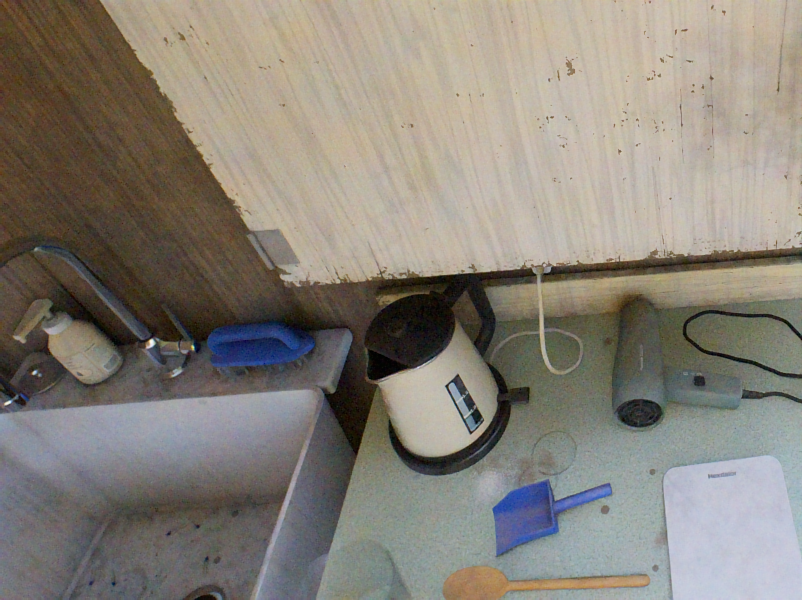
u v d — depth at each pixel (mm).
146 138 931
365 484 1004
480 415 1000
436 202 672
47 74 860
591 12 549
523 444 1036
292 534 999
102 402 1124
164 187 988
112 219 1022
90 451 1196
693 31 565
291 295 1155
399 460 1028
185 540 1271
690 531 918
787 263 1140
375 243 705
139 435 1175
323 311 1186
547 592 891
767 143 647
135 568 1241
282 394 1127
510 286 1137
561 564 914
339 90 583
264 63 562
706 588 868
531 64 577
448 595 885
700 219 708
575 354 1143
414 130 615
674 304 1192
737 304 1199
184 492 1291
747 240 733
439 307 944
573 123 619
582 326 1182
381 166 639
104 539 1280
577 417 1063
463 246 715
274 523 1285
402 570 919
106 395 1133
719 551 898
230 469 1253
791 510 948
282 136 611
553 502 937
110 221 1025
